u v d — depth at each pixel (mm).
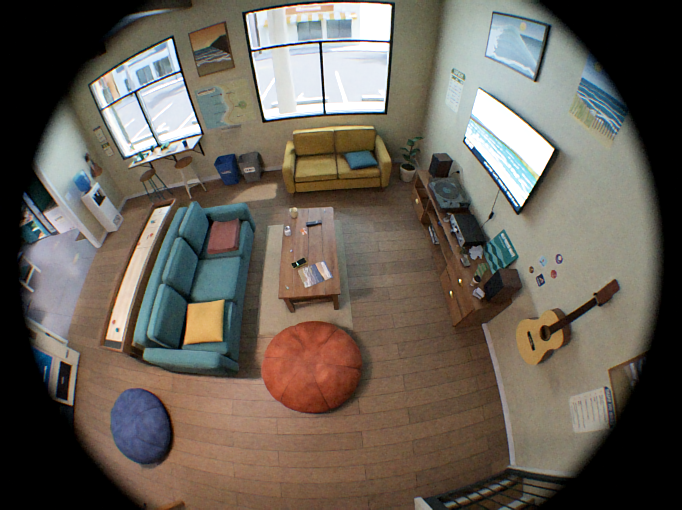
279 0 1760
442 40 2112
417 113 3249
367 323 2385
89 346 2045
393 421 1823
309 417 1863
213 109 2862
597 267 915
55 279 2659
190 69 2275
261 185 3705
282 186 3663
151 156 2947
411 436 1729
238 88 2683
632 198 601
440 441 1672
